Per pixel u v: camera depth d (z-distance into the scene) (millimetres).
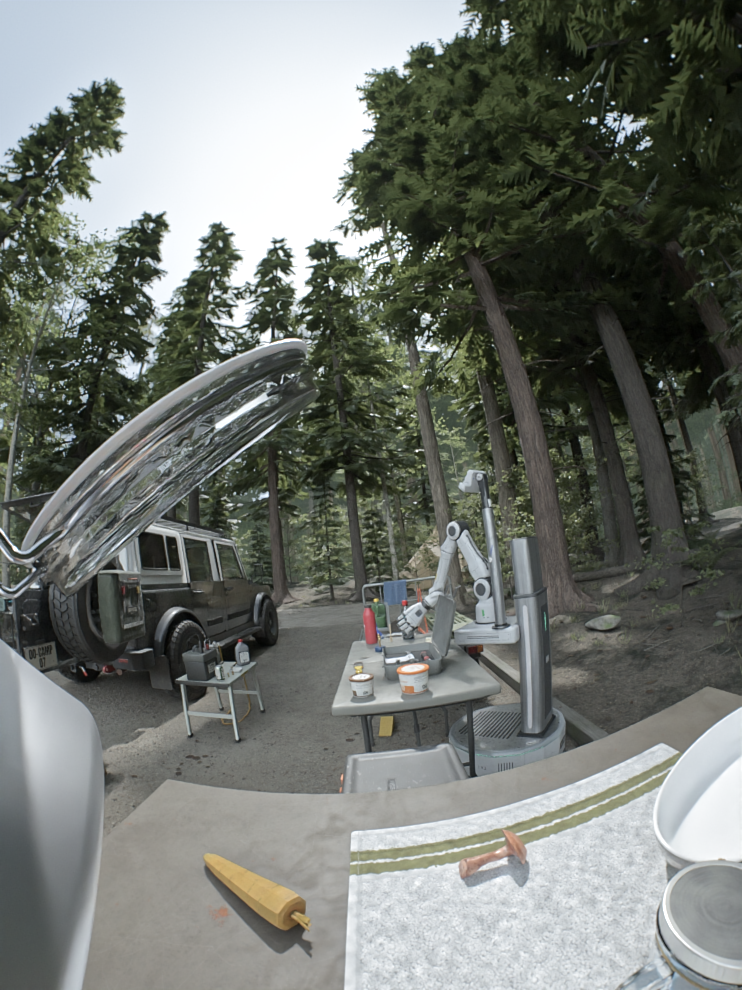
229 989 73
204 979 76
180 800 285
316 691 3286
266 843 231
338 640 6004
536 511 5565
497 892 148
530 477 5687
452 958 97
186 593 3464
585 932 91
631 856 138
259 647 5655
